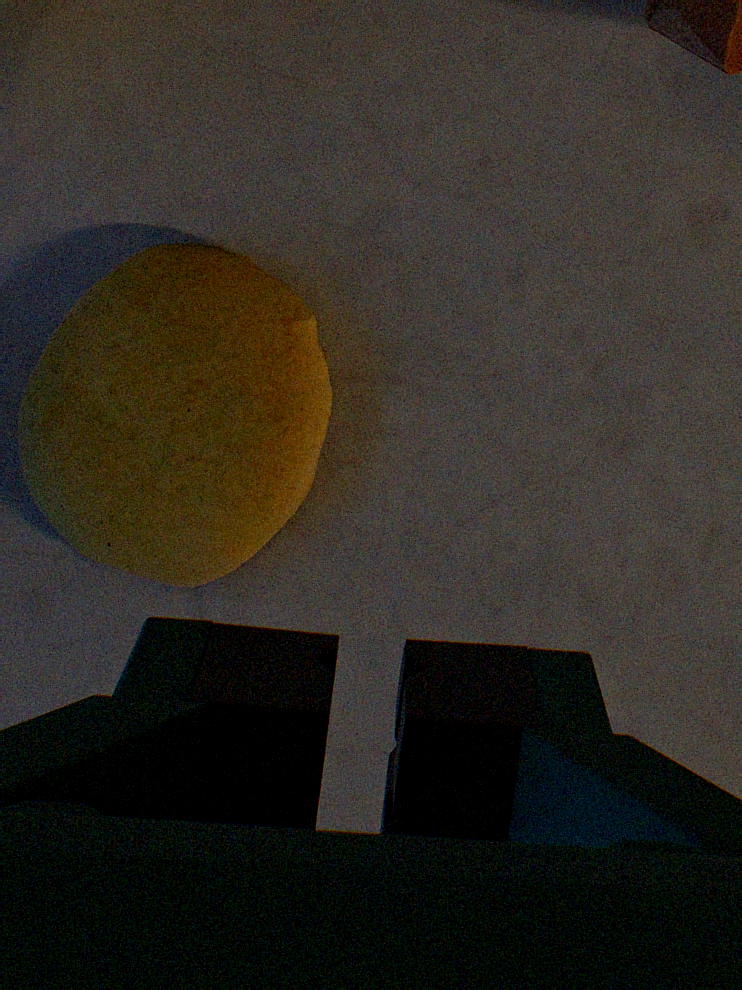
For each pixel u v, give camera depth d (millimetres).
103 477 331
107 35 350
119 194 347
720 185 317
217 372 327
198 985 64
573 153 324
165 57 347
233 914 69
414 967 67
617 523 317
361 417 331
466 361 327
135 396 330
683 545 314
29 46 355
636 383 318
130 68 349
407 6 335
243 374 326
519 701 116
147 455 329
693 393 315
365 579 329
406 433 329
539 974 67
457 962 67
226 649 118
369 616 328
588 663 124
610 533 317
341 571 330
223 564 328
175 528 327
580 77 325
